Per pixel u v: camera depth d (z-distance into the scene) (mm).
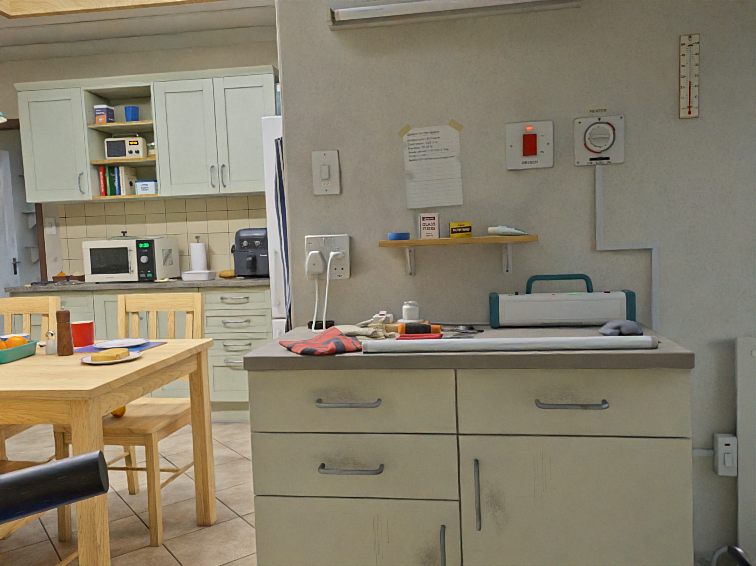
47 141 4304
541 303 1584
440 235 1721
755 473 1617
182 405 2744
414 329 1528
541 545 1323
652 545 1289
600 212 1643
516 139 1661
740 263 1613
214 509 2650
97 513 1854
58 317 2346
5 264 5760
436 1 1607
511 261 1694
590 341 1284
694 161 1611
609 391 1277
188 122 4145
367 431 1360
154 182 4279
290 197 1776
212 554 2381
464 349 1317
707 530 1677
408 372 1337
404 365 1316
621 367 1251
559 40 1637
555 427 1299
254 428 1399
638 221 1642
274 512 1407
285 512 1403
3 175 5783
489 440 1322
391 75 1708
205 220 4512
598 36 1622
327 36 1726
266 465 1402
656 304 1640
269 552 1416
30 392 1823
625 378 1271
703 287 1631
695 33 1581
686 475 1268
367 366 1329
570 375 1286
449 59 1682
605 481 1293
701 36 1586
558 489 1308
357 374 1354
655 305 1641
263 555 1419
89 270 4144
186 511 2766
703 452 1652
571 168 1656
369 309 1767
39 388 1833
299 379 1375
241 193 4208
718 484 1663
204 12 3980
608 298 1560
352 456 1370
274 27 4288
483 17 1660
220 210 4491
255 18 4135
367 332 1469
